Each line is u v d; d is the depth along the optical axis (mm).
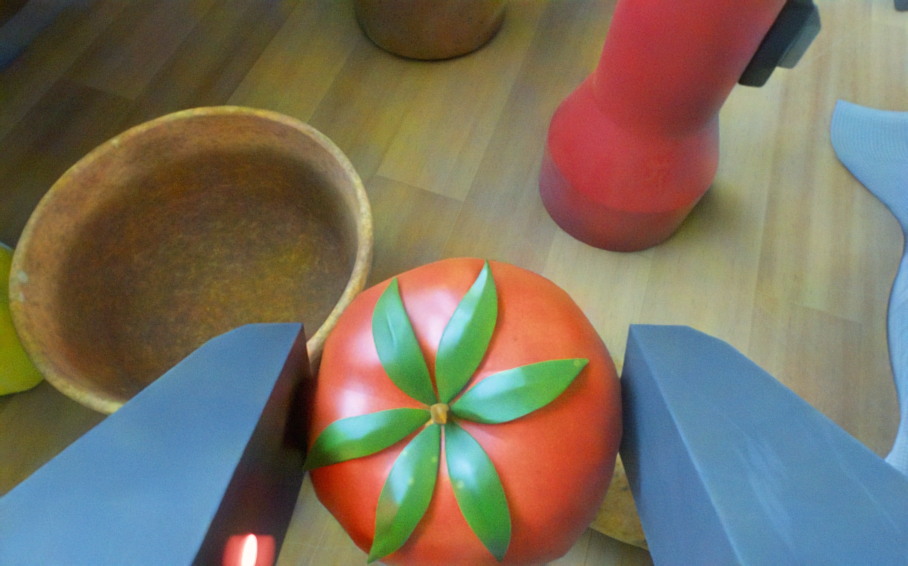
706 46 157
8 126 262
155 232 216
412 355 88
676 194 206
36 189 246
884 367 215
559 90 277
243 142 205
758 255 237
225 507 69
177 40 289
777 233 242
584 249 237
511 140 263
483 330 87
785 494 67
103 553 62
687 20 152
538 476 83
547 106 272
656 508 86
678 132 188
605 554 185
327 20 297
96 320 193
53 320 173
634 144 194
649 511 89
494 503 81
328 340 99
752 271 233
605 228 223
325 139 188
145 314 209
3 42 276
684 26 154
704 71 165
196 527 64
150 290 213
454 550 85
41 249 177
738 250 238
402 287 97
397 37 272
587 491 88
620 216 213
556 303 94
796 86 281
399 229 240
